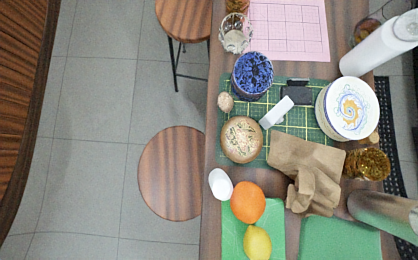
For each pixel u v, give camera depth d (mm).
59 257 1481
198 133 855
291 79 533
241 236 503
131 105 1658
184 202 812
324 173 523
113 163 1587
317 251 502
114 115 1646
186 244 1494
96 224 1516
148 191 819
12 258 1490
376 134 503
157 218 1523
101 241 1497
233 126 504
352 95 508
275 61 584
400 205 393
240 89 507
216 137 547
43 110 1654
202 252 506
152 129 1627
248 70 514
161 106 1656
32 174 1574
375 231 502
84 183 1563
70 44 1745
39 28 1613
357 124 497
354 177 484
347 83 513
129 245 1493
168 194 817
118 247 1491
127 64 1713
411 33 418
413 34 417
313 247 503
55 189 1555
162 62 1715
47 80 1695
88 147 1606
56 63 1718
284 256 495
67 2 1809
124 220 1521
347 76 516
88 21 1778
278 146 530
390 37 423
